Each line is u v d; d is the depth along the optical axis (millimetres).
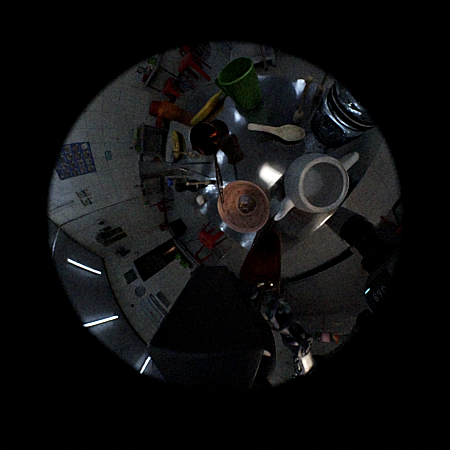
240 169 218
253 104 101
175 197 2044
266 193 206
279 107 86
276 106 87
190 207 1775
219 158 236
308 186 134
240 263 1589
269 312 97
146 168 278
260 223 200
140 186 1597
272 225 231
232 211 270
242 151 191
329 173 89
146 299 1247
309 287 585
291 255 902
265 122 123
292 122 93
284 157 144
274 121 112
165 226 3121
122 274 1297
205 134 182
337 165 52
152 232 2956
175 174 410
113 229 1356
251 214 245
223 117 161
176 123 253
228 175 246
